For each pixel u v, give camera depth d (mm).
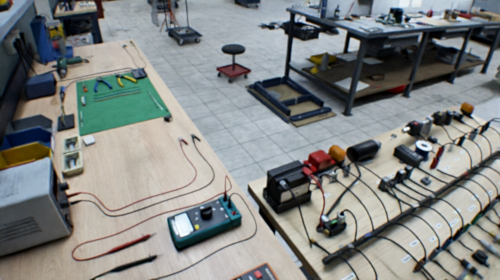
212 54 4691
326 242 751
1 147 906
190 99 3338
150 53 4698
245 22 6654
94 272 640
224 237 736
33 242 667
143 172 936
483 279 642
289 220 810
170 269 658
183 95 3423
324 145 2624
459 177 918
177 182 901
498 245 723
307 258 711
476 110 1465
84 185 878
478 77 4250
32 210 624
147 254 688
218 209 766
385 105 3313
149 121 1202
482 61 4265
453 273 664
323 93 3540
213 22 6604
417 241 748
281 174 807
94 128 1145
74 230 735
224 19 6887
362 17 3143
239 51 3577
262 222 778
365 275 671
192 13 7459
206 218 733
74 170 905
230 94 3468
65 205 693
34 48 2147
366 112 3160
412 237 761
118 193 855
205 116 3020
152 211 802
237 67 3946
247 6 8137
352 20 2901
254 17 7137
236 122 2931
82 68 1707
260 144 2618
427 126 1175
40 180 656
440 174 980
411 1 3516
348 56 4070
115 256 679
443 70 3778
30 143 931
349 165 939
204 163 981
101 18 7050
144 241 719
